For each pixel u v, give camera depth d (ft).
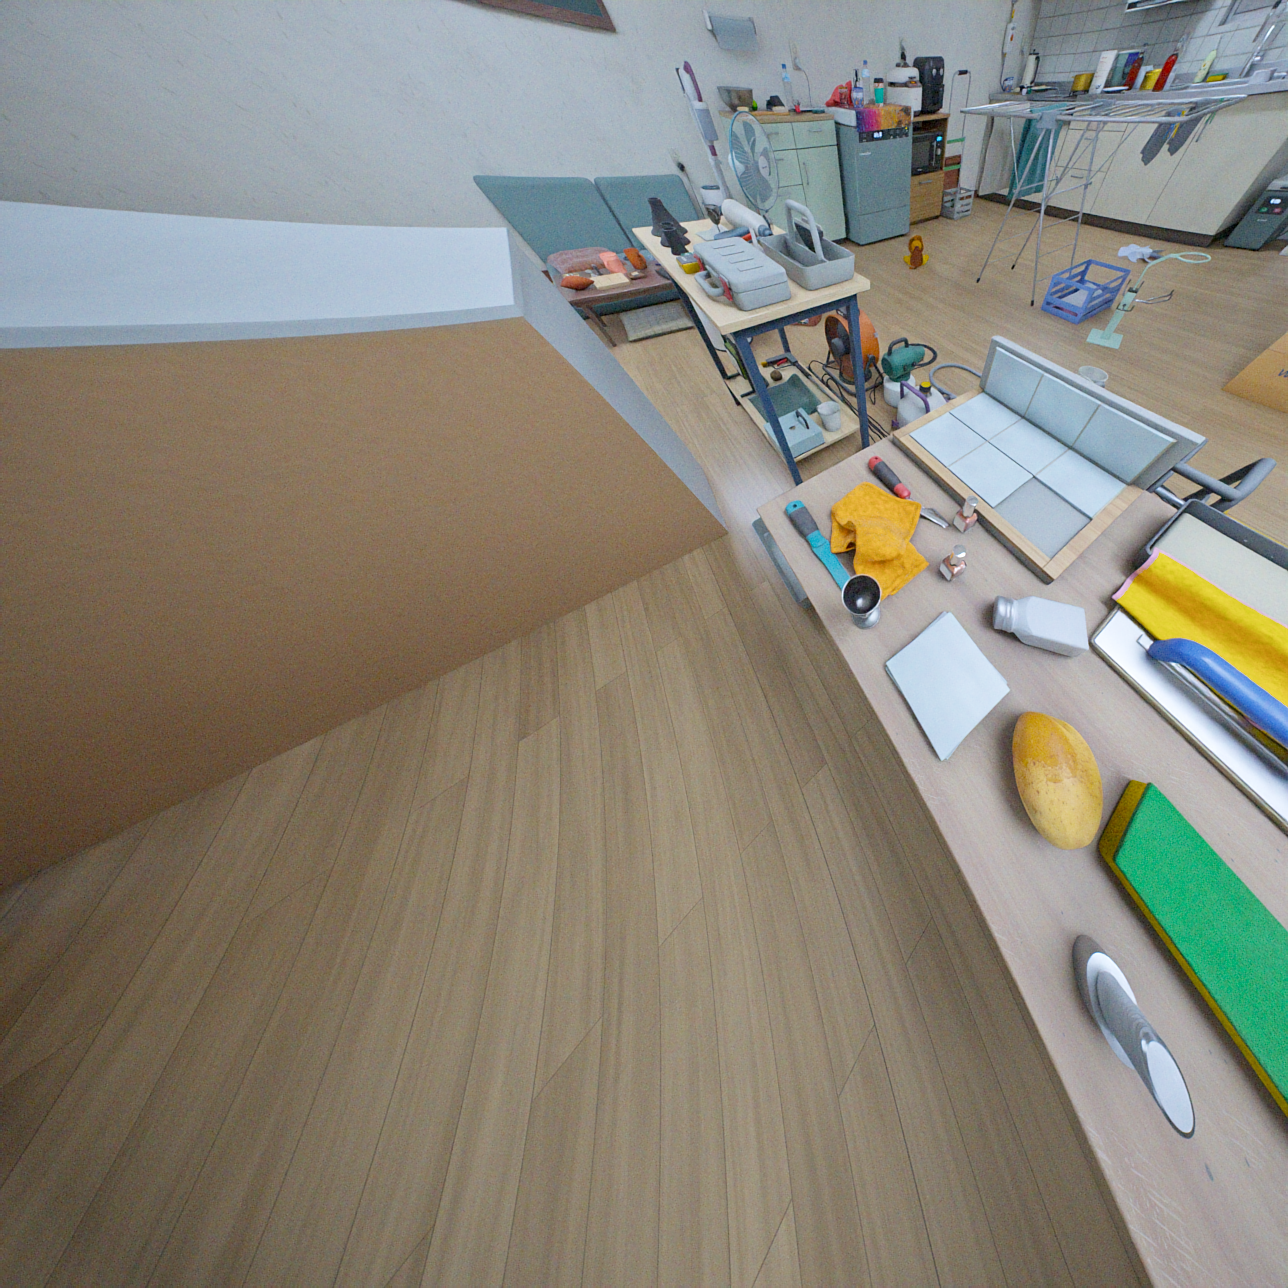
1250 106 8.880
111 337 1.607
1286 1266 0.759
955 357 6.805
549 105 7.513
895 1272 1.938
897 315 7.994
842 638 1.286
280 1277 2.083
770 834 2.581
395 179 7.204
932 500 1.705
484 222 7.866
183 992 2.513
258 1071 2.337
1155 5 9.912
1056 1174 2.030
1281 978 0.823
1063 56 12.248
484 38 6.923
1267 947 0.841
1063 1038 0.825
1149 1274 0.744
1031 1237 1.973
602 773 2.822
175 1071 2.382
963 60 11.605
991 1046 2.161
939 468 1.738
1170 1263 0.747
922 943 2.317
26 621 2.038
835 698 3.082
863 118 8.926
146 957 2.604
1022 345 7.093
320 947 2.518
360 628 2.675
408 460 2.145
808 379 5.336
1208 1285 0.745
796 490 1.747
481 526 2.577
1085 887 0.929
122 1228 2.203
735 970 2.287
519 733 3.010
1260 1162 0.792
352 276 1.998
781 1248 1.962
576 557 3.180
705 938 2.352
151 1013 2.493
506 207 7.550
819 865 2.491
